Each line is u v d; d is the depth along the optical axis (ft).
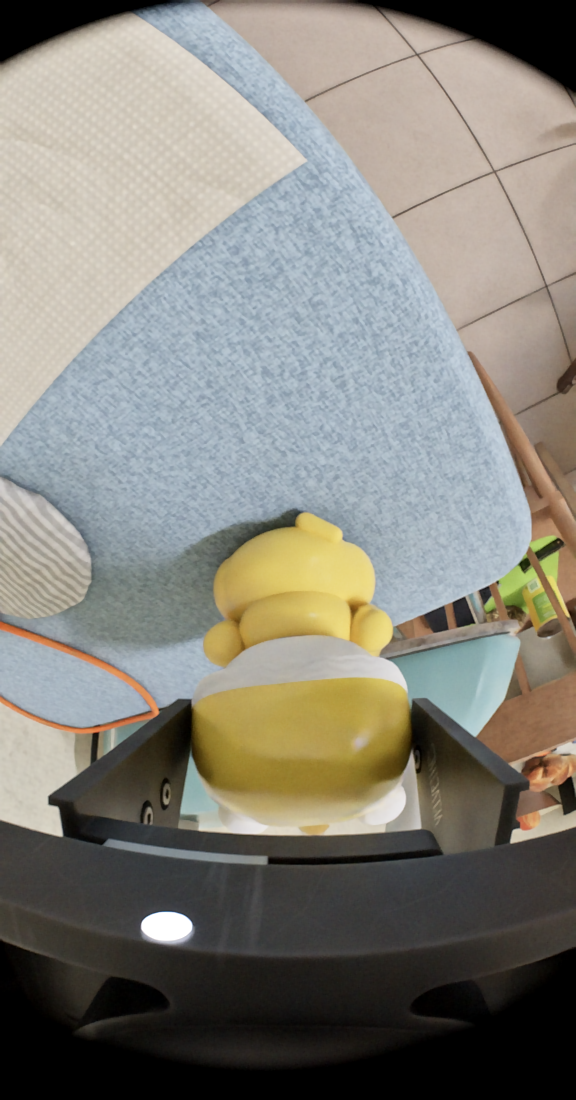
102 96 0.227
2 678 0.862
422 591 0.660
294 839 0.197
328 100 1.973
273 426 0.465
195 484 0.516
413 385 0.431
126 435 0.467
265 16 1.485
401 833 0.195
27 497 0.506
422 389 0.434
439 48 1.567
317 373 0.424
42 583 0.602
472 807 0.237
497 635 0.823
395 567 0.621
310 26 1.543
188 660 0.781
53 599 0.630
